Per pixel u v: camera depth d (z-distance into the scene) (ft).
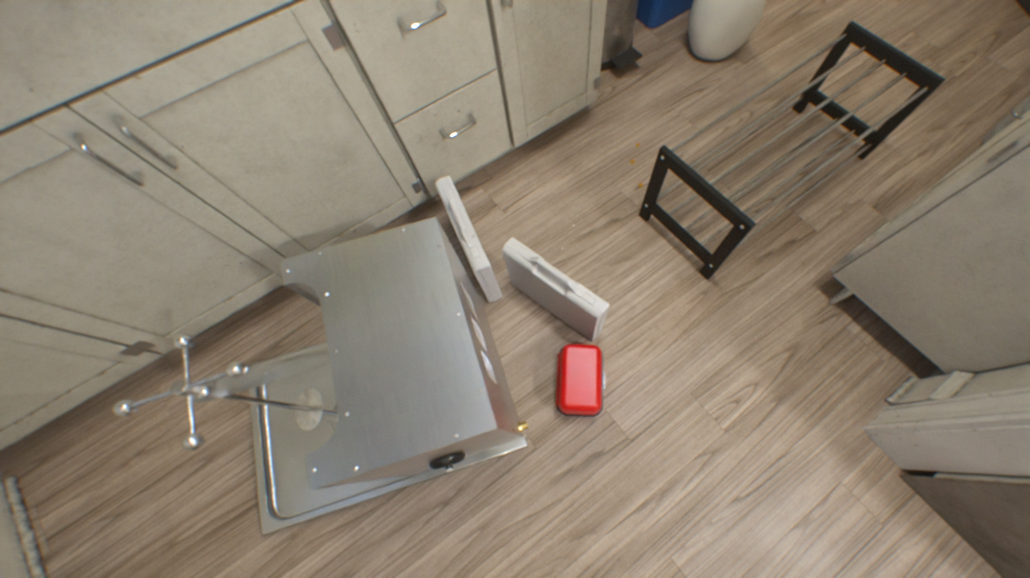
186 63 2.192
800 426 3.696
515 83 3.698
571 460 3.621
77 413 3.818
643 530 3.423
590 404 3.388
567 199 4.569
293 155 2.968
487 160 4.278
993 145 3.394
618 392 3.822
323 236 3.737
